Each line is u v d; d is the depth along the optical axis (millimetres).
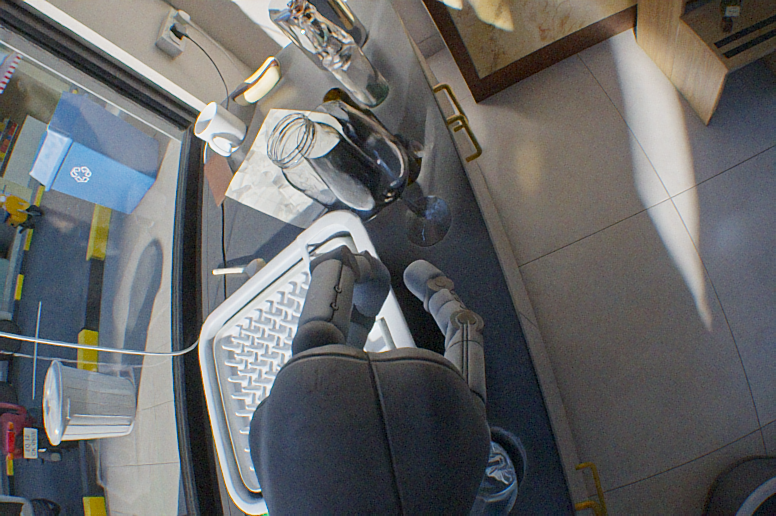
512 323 403
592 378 797
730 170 716
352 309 208
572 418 795
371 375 104
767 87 675
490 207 800
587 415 780
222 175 768
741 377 611
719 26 575
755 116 691
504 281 420
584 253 879
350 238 479
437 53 1293
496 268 428
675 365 703
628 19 897
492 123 1105
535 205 976
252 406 480
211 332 563
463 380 113
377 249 519
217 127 710
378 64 621
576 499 469
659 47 802
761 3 515
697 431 636
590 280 856
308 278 516
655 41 805
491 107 1120
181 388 624
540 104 1037
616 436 732
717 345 660
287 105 727
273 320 529
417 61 576
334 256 159
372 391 100
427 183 505
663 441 672
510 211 1009
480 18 856
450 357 161
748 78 711
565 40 959
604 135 916
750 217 670
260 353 524
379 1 677
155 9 797
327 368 104
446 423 99
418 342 454
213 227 750
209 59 965
